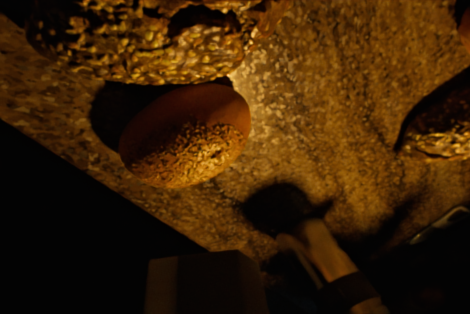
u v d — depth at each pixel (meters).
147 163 0.295
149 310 0.053
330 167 0.467
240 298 0.053
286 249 0.529
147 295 0.055
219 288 0.055
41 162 1.671
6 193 1.719
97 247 2.259
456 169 0.617
